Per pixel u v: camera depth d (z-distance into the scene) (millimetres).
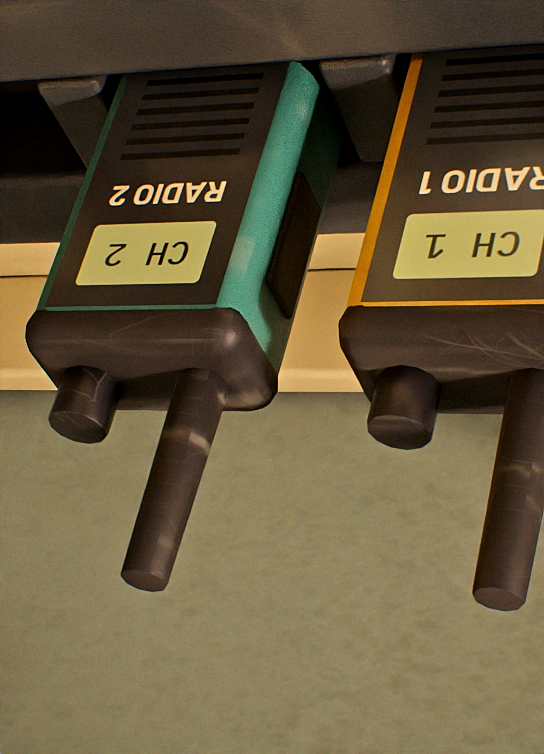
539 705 531
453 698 542
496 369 407
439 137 438
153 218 455
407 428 410
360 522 589
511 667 541
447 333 405
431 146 437
